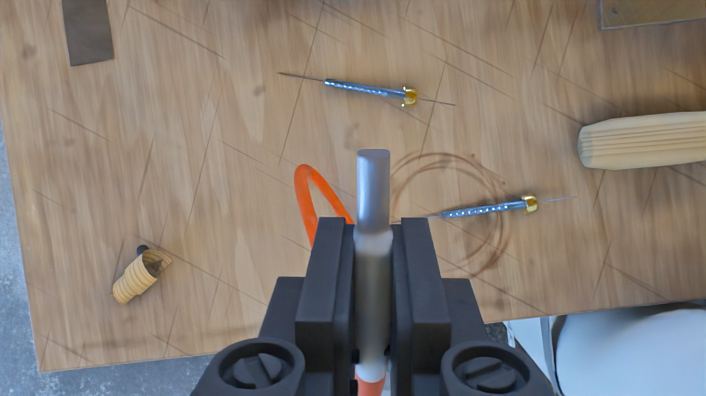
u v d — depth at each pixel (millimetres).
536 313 342
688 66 331
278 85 346
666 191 335
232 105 348
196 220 352
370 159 98
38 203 357
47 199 357
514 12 336
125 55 351
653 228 336
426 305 79
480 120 339
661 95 333
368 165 98
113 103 353
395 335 85
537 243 340
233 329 353
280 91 346
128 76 352
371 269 102
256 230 350
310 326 76
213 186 351
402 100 342
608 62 334
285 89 346
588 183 337
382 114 343
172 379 1247
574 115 336
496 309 343
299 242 349
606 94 334
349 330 84
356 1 341
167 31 349
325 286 84
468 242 343
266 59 346
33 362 1264
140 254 354
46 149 356
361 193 100
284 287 100
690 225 335
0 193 1254
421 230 103
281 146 347
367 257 101
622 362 324
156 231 354
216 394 66
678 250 336
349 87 339
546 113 337
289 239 349
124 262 356
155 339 356
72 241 358
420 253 94
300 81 345
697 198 334
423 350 76
